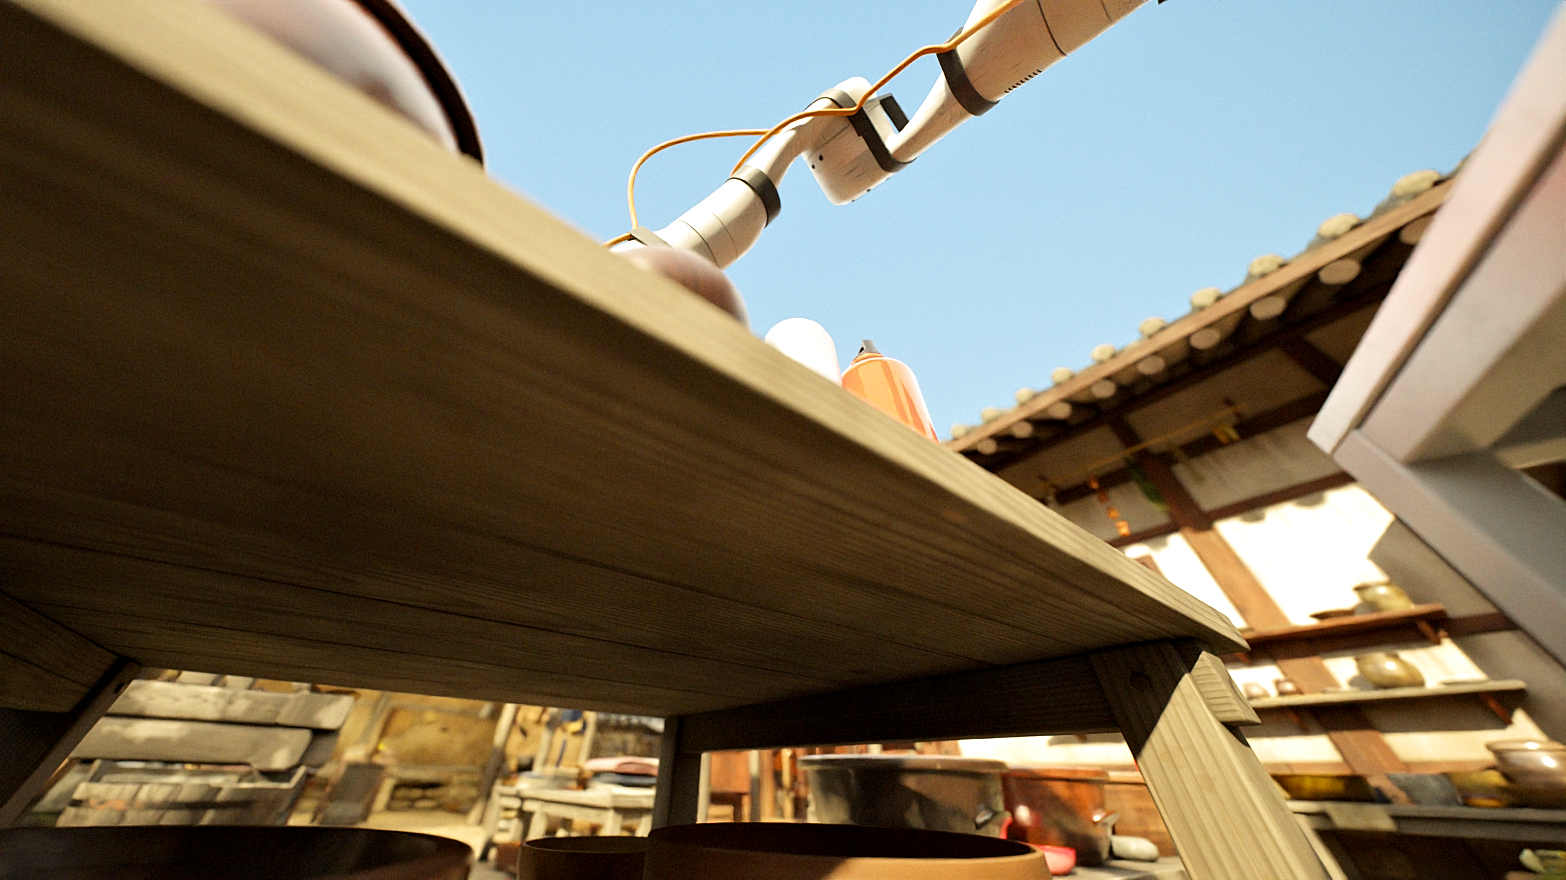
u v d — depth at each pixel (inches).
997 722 16.55
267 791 48.72
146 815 42.36
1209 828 11.45
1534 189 4.73
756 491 7.43
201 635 16.44
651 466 6.91
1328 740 94.24
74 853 9.30
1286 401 122.09
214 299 4.64
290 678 23.66
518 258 4.27
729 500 7.69
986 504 7.88
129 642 17.66
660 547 9.30
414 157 4.16
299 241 4.11
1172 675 13.14
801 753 164.28
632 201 18.25
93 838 9.54
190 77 3.25
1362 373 7.21
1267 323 103.33
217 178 3.69
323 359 5.28
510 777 182.57
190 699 62.18
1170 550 127.70
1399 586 95.19
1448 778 78.22
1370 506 102.68
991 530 8.34
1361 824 75.31
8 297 4.68
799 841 15.98
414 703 287.34
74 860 9.26
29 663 14.91
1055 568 9.68
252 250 4.19
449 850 8.06
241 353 5.23
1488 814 67.70
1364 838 86.28
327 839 10.48
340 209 3.87
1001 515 8.04
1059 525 9.73
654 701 27.29
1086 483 152.23
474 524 8.65
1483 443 6.72
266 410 6.05
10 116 3.37
